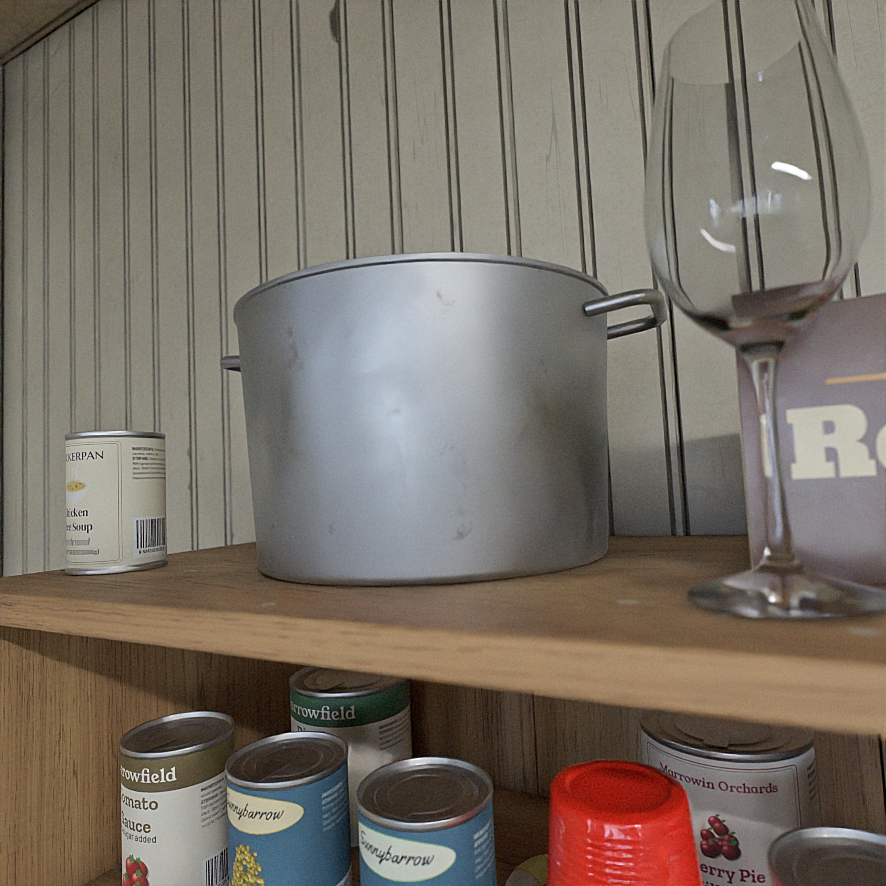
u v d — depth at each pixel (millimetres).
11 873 415
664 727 407
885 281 463
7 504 1034
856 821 442
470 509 318
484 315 322
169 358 851
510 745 570
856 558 265
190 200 845
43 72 1034
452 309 319
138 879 408
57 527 963
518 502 326
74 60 992
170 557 532
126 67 926
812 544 273
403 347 317
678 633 201
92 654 474
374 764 497
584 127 583
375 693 503
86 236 956
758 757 353
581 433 356
